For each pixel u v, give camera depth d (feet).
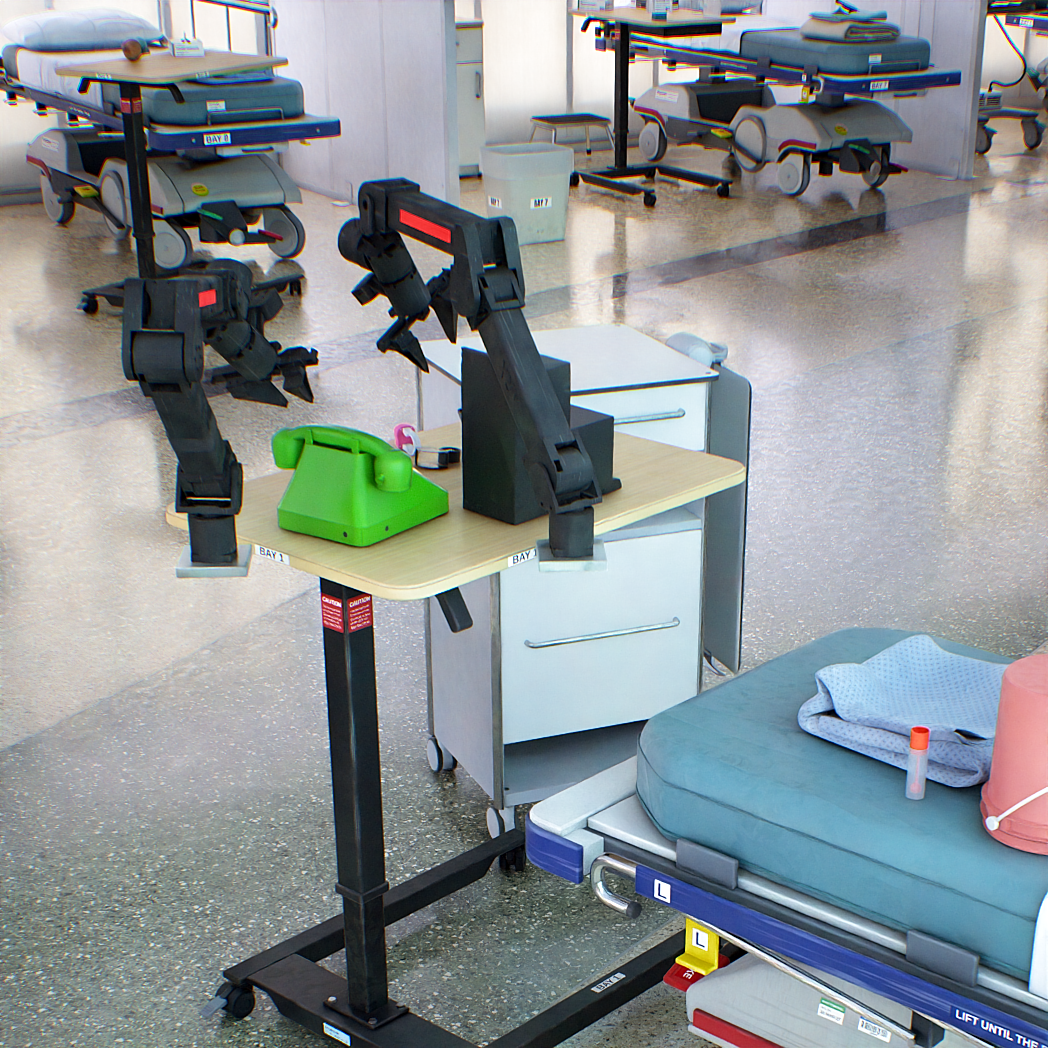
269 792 13.475
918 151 36.168
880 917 8.369
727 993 9.274
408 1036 10.394
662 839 9.122
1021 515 18.892
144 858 12.623
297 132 26.739
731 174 35.626
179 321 7.872
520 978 11.406
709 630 13.324
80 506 18.762
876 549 17.985
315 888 12.308
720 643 13.209
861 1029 8.835
